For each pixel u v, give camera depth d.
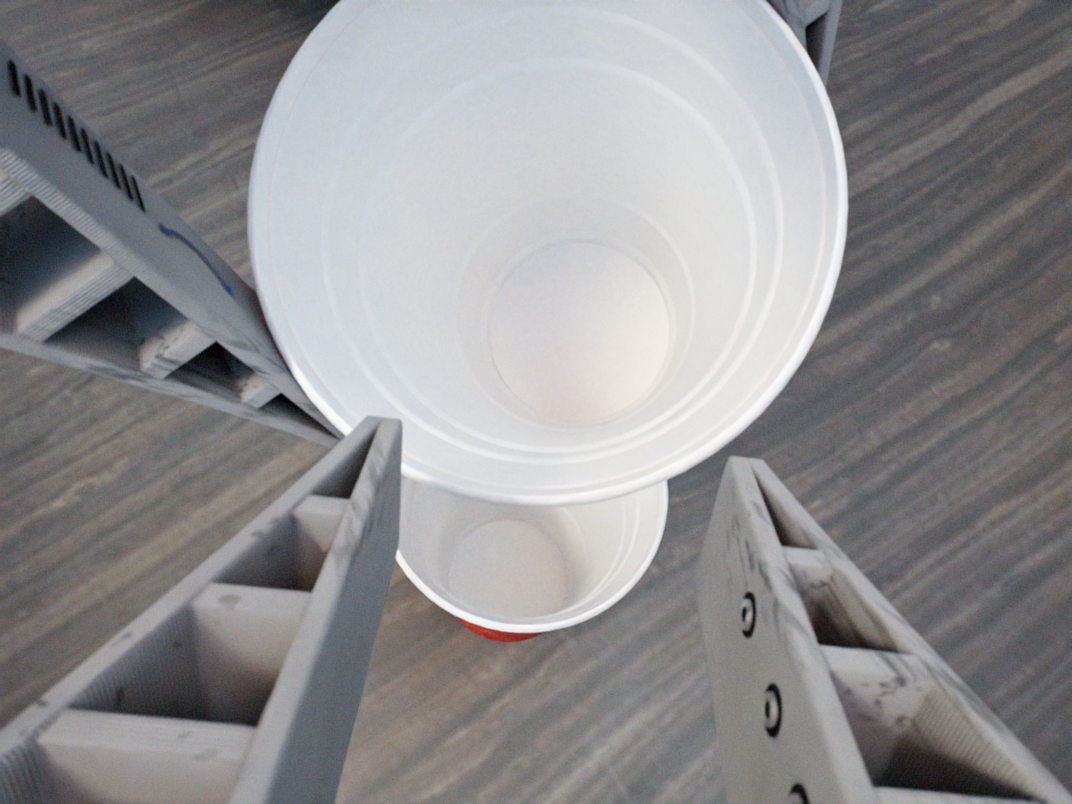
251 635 0.065
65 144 0.088
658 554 0.336
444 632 0.317
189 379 0.104
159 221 0.101
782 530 0.086
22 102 0.084
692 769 0.303
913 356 0.385
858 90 0.455
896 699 0.067
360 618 0.078
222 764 0.053
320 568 0.079
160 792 0.054
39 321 0.088
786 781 0.065
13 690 0.297
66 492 0.329
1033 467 0.366
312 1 0.452
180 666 0.065
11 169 0.076
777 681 0.070
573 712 0.308
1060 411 0.379
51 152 0.083
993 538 0.350
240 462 0.339
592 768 0.301
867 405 0.372
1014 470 0.364
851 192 0.424
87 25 0.433
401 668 0.310
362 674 0.083
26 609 0.309
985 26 0.485
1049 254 0.417
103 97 0.414
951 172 0.435
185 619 0.064
